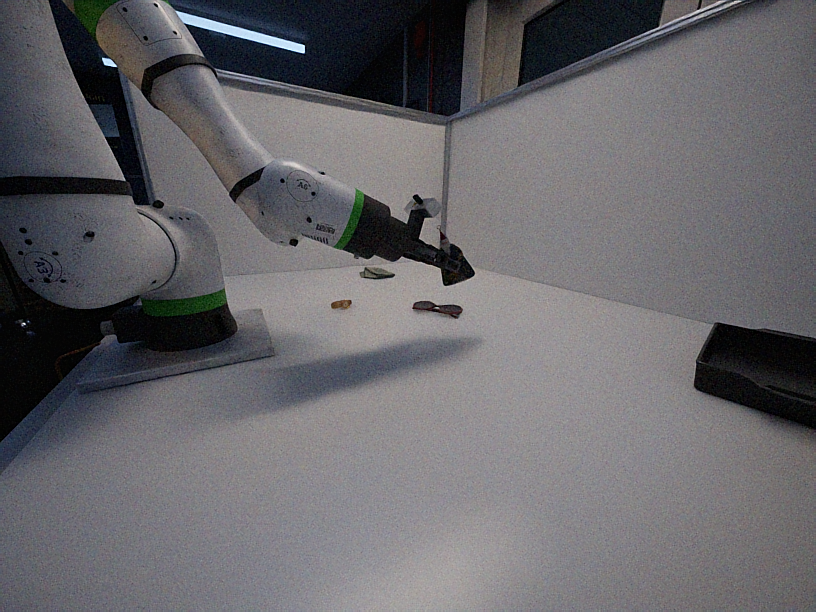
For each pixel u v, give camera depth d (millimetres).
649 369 539
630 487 305
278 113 1174
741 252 709
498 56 1568
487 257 1435
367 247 485
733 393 443
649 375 519
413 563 236
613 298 969
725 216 724
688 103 753
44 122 307
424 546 248
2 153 293
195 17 2032
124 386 464
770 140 649
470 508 281
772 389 411
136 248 383
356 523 266
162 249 430
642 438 372
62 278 333
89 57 2686
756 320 703
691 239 784
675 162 790
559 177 1071
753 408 434
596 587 223
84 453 337
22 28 295
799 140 616
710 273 761
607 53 874
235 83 1086
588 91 949
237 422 389
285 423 389
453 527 264
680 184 788
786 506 288
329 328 704
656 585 225
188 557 238
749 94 665
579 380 500
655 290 868
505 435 374
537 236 1182
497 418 405
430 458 337
